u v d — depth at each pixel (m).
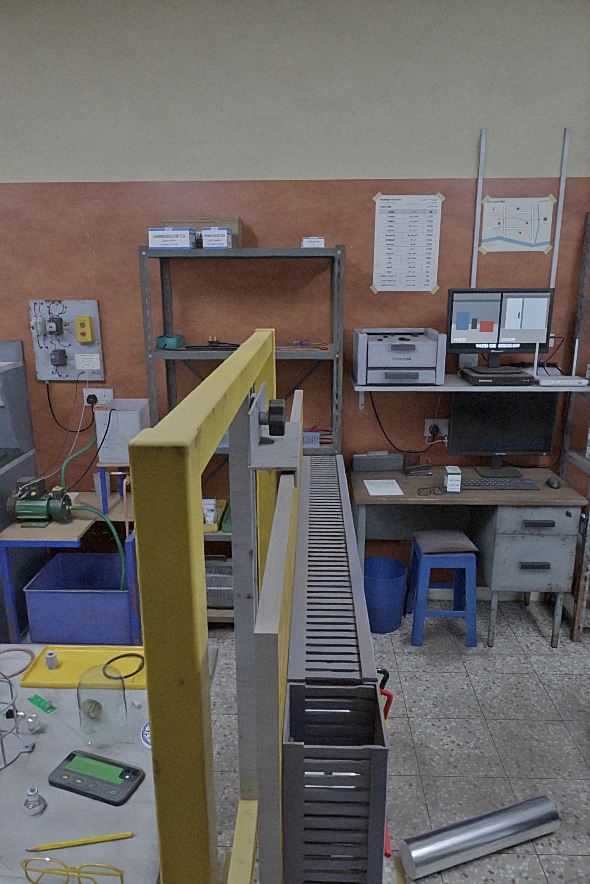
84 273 2.998
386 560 3.206
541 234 2.883
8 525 2.955
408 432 3.150
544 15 2.656
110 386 3.138
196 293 3.005
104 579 3.215
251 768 0.731
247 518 0.649
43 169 2.882
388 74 2.734
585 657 2.866
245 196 2.884
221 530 2.956
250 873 0.652
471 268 2.934
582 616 2.947
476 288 2.709
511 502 2.704
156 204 2.905
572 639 2.986
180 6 2.692
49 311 2.963
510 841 1.875
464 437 3.012
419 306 2.987
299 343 2.964
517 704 2.554
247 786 0.738
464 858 1.826
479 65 2.713
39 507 2.796
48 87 2.791
